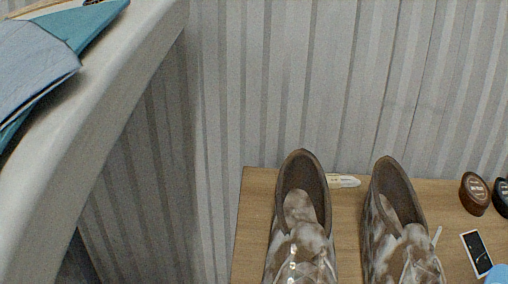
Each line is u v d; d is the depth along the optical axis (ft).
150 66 0.821
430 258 0.905
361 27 1.393
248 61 1.477
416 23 1.317
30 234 0.329
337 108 1.568
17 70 0.492
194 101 1.647
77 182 0.475
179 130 1.690
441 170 1.723
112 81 0.599
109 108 0.594
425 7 1.256
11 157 0.376
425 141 1.623
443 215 1.419
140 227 2.118
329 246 0.985
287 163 1.260
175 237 2.198
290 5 1.353
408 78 1.454
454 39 1.306
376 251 1.065
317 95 1.589
